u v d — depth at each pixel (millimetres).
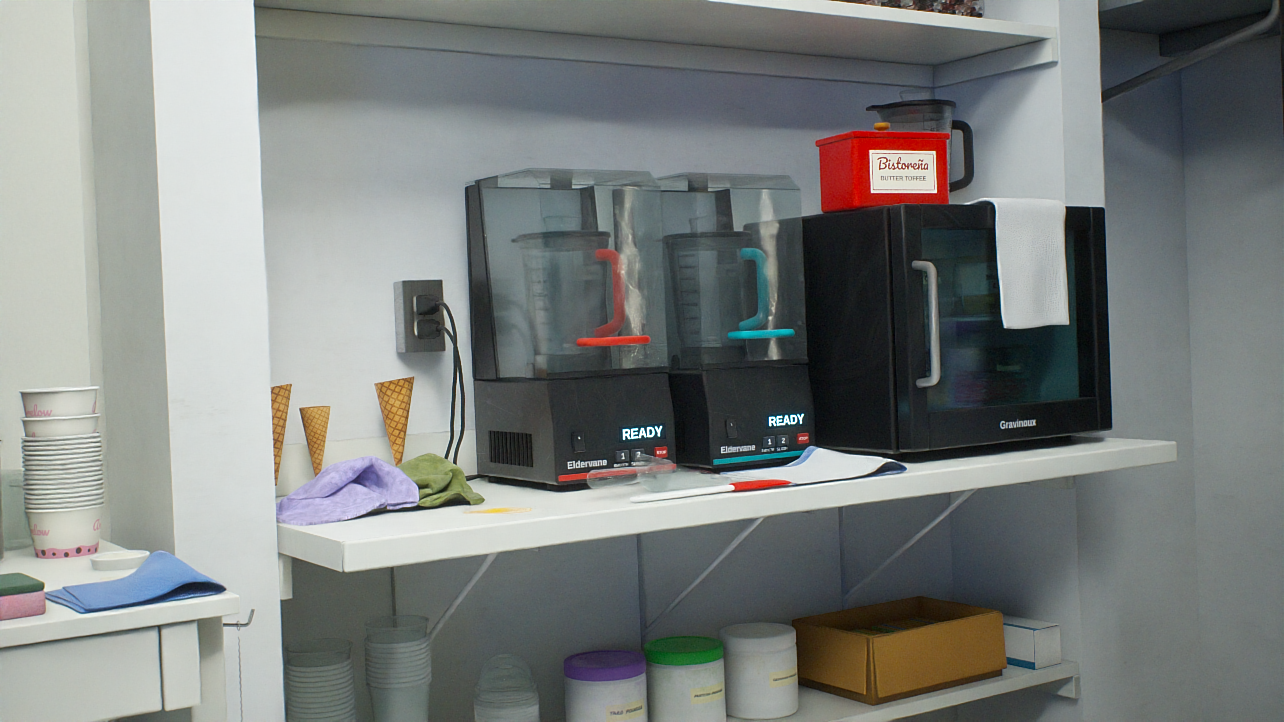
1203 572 3479
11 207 2047
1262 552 3347
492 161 2464
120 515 2065
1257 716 3375
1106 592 2812
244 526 1891
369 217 2342
